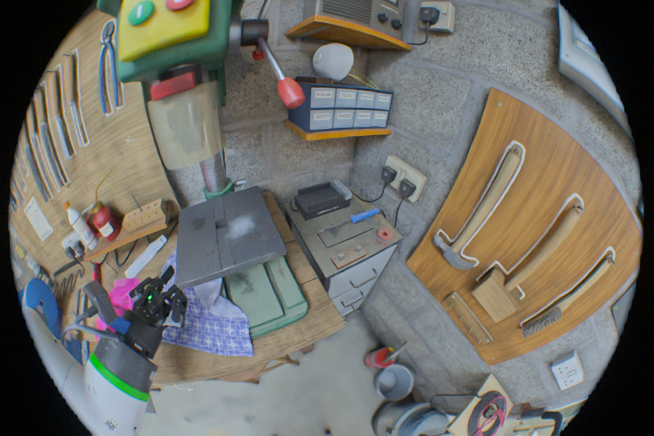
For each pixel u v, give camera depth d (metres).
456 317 0.436
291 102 0.152
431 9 0.177
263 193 0.619
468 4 0.115
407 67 0.372
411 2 0.222
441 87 0.322
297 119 0.444
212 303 0.278
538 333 0.168
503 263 0.286
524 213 0.224
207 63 0.127
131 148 0.260
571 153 0.092
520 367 0.201
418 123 0.432
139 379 0.078
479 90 0.242
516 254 0.252
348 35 0.304
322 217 0.626
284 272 0.377
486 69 0.199
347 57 0.303
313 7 0.207
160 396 0.451
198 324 0.284
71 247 0.174
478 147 0.286
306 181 0.724
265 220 0.265
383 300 0.865
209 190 0.314
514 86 0.163
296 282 0.375
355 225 0.599
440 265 0.473
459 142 0.346
